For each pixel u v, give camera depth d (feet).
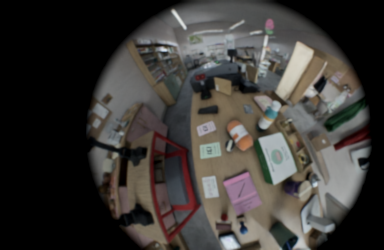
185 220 1.230
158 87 3.914
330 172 1.536
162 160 3.225
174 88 5.706
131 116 1.600
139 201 0.631
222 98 1.474
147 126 2.468
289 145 0.909
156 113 4.313
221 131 1.089
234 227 0.480
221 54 11.496
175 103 6.162
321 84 4.794
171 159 2.881
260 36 4.396
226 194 0.700
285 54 7.573
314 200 0.455
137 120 1.840
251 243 0.324
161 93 4.513
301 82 3.974
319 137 2.118
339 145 1.077
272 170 0.647
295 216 0.437
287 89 4.482
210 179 0.779
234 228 0.472
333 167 1.409
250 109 1.310
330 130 1.537
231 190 0.697
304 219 0.345
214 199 0.667
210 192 0.704
